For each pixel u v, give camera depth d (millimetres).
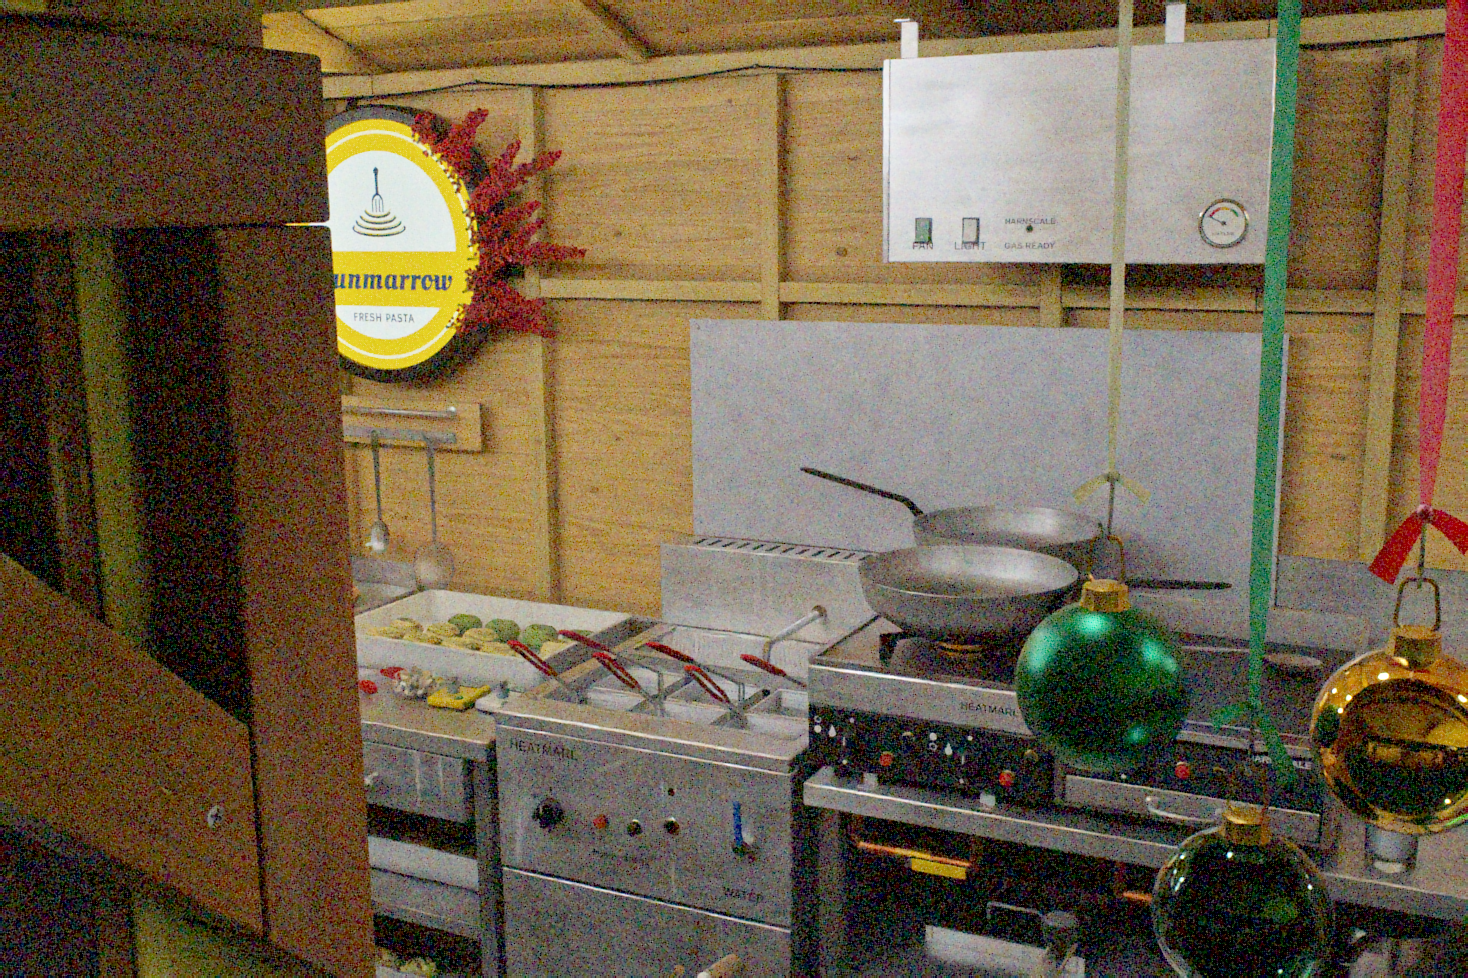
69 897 565
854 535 3200
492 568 3707
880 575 2617
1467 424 2680
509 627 3391
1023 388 2981
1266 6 2662
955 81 2502
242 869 557
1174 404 2855
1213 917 497
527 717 2745
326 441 580
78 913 564
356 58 3466
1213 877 502
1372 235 2697
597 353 3466
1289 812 2170
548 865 2787
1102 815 2363
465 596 3579
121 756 503
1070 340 2923
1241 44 2296
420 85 3493
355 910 615
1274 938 491
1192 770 2225
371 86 3556
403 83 3514
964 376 3031
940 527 2983
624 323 3421
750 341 3232
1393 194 2630
